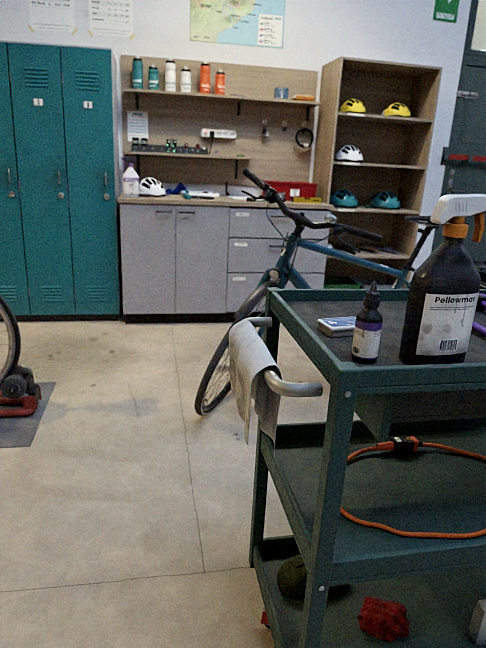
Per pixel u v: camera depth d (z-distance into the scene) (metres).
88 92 3.024
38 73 2.935
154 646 1.202
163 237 3.315
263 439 1.136
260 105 3.684
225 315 3.646
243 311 1.945
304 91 3.707
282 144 3.809
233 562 1.476
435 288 0.701
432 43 3.772
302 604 1.147
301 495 0.995
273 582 1.205
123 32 3.373
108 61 2.988
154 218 3.263
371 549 0.860
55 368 2.744
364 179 4.023
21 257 3.277
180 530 1.594
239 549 1.527
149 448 2.037
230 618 1.290
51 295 3.397
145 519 1.634
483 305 1.050
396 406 0.768
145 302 3.442
